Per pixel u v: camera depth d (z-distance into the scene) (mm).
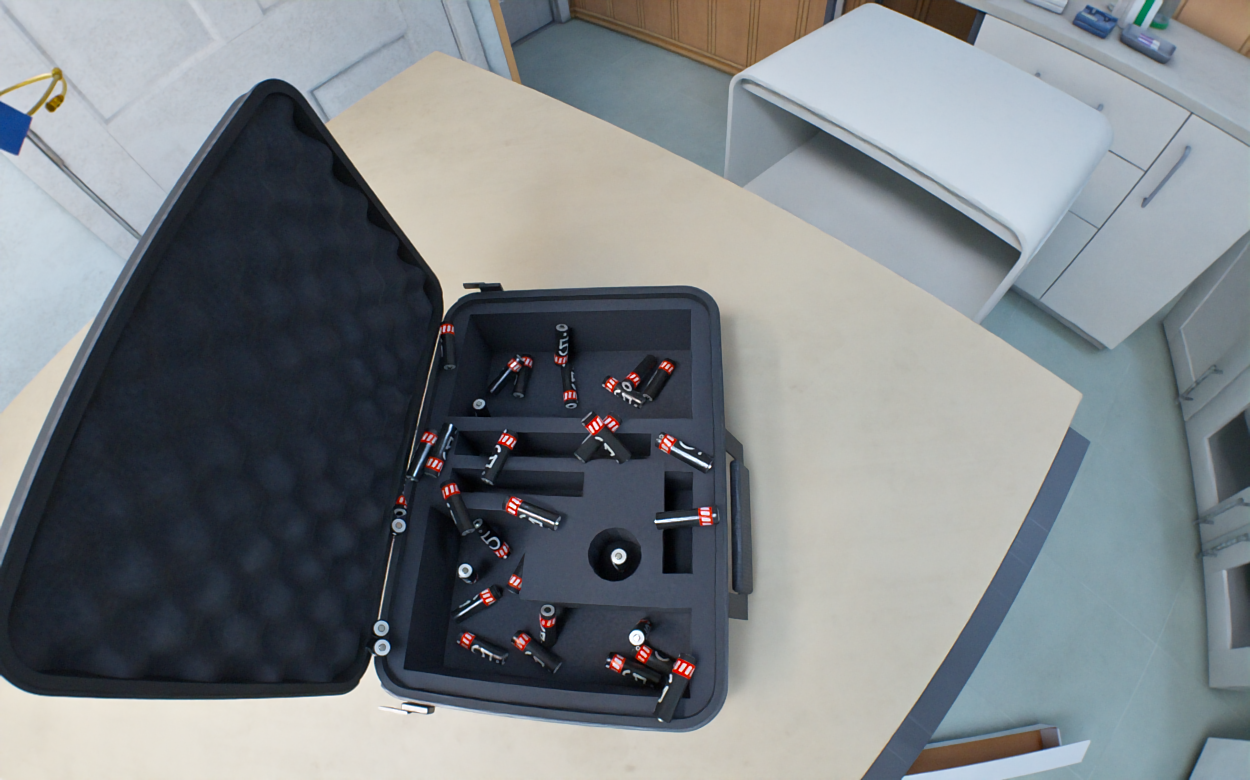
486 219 744
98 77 717
